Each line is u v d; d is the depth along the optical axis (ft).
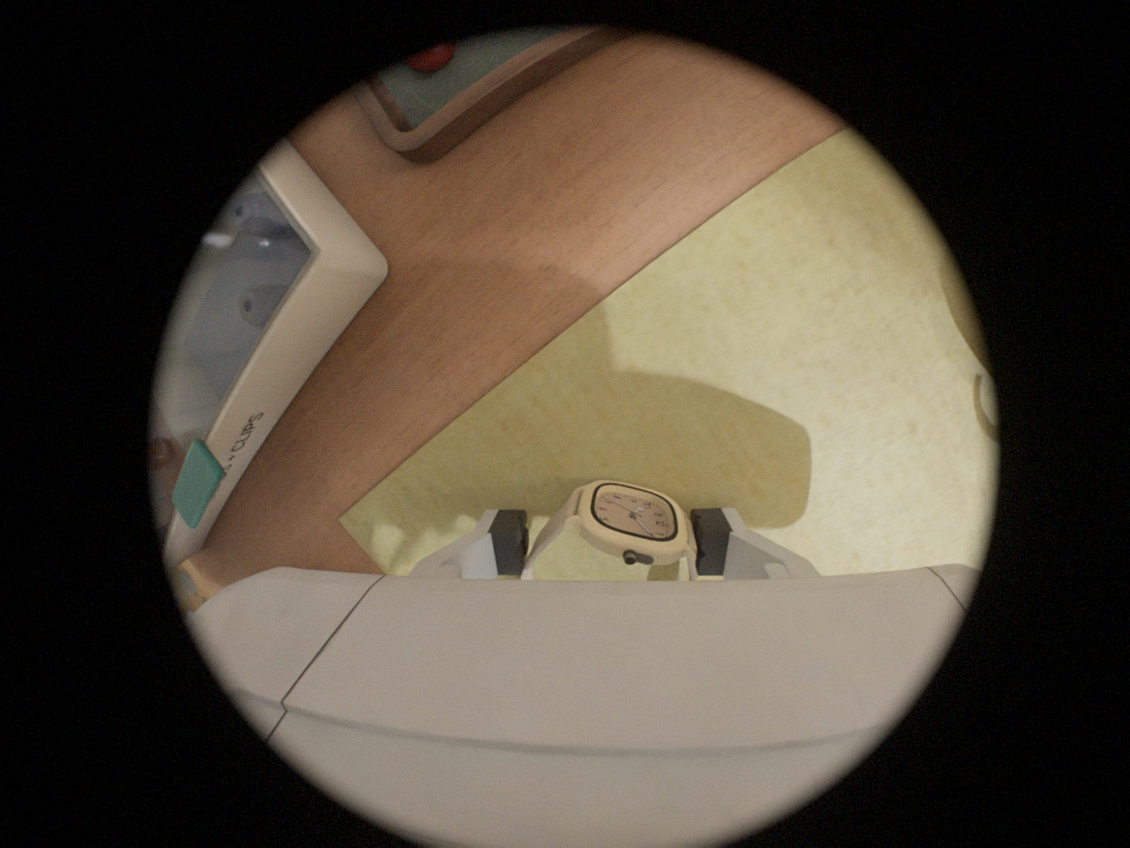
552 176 0.366
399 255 0.413
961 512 0.396
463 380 0.447
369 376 0.463
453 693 0.195
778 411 0.400
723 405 0.407
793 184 0.331
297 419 0.500
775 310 0.370
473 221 0.391
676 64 0.313
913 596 0.227
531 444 0.454
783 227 0.346
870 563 0.434
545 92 0.340
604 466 0.449
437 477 0.487
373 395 0.470
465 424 0.459
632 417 0.426
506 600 0.260
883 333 0.358
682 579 0.479
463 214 0.390
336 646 0.223
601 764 0.164
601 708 0.184
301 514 0.550
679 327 0.390
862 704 0.166
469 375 0.444
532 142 0.358
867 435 0.391
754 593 0.251
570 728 0.175
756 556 0.342
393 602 0.261
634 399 0.420
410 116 0.347
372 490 0.510
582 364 0.417
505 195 0.378
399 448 0.487
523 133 0.357
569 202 0.372
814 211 0.336
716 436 0.418
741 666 0.200
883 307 0.351
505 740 0.170
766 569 0.308
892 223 0.324
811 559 0.445
